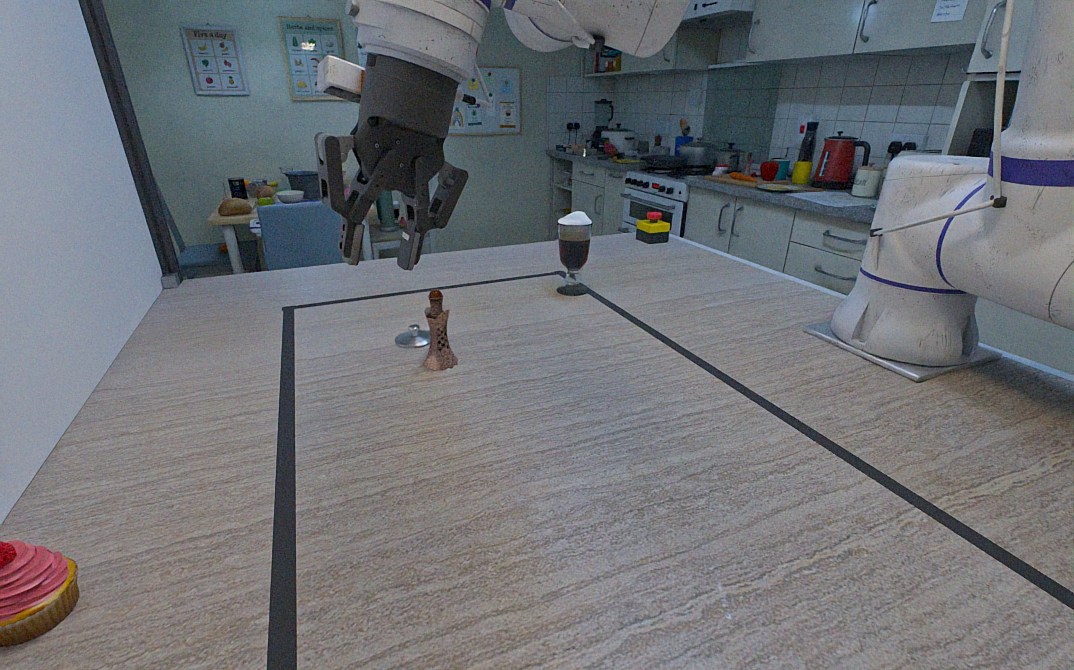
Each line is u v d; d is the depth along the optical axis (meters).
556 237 4.571
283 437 0.625
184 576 0.443
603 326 0.933
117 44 3.034
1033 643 0.388
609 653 0.381
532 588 0.432
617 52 3.751
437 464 0.579
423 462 0.582
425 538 0.481
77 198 0.782
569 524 0.497
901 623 0.403
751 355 0.827
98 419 0.661
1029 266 0.586
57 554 0.418
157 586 0.434
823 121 2.621
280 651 0.382
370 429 0.641
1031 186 0.563
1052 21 0.516
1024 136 0.567
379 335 0.898
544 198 4.428
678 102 3.594
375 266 1.271
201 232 3.559
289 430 0.639
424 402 0.698
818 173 2.389
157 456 0.592
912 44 1.901
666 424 0.650
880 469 0.571
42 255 0.655
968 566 0.452
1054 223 0.559
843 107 2.513
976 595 0.426
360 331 0.913
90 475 0.562
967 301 0.755
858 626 0.400
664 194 2.945
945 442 0.616
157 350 0.844
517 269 1.249
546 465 0.577
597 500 0.527
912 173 0.727
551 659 0.377
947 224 0.681
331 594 0.427
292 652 0.382
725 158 2.926
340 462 0.582
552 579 0.440
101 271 0.821
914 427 0.644
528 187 4.336
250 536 0.483
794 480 0.554
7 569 0.378
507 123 4.058
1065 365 1.450
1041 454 0.595
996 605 0.417
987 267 0.635
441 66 0.404
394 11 0.378
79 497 0.531
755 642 0.389
